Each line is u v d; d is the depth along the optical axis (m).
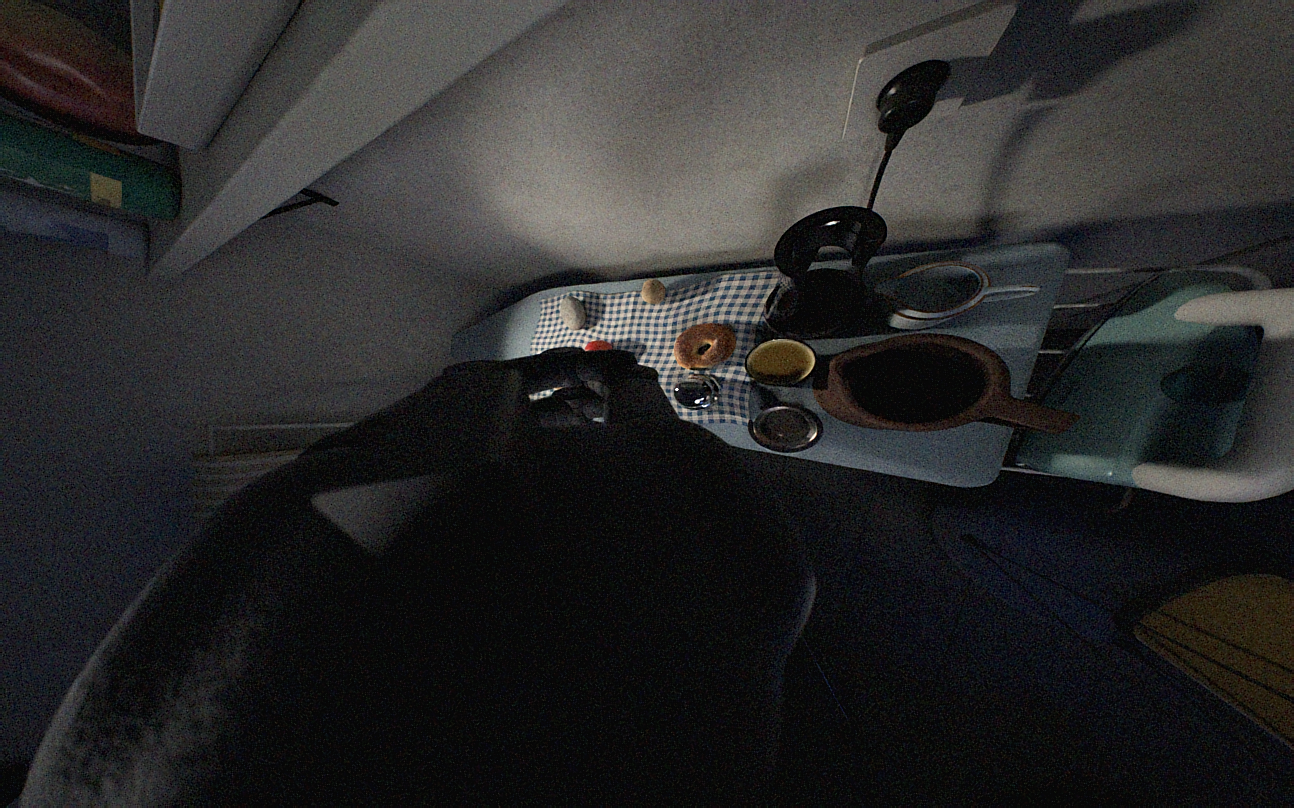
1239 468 0.203
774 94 0.251
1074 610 0.749
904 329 0.370
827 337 0.409
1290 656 0.509
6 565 0.411
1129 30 0.190
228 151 0.151
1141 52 0.201
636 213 0.451
